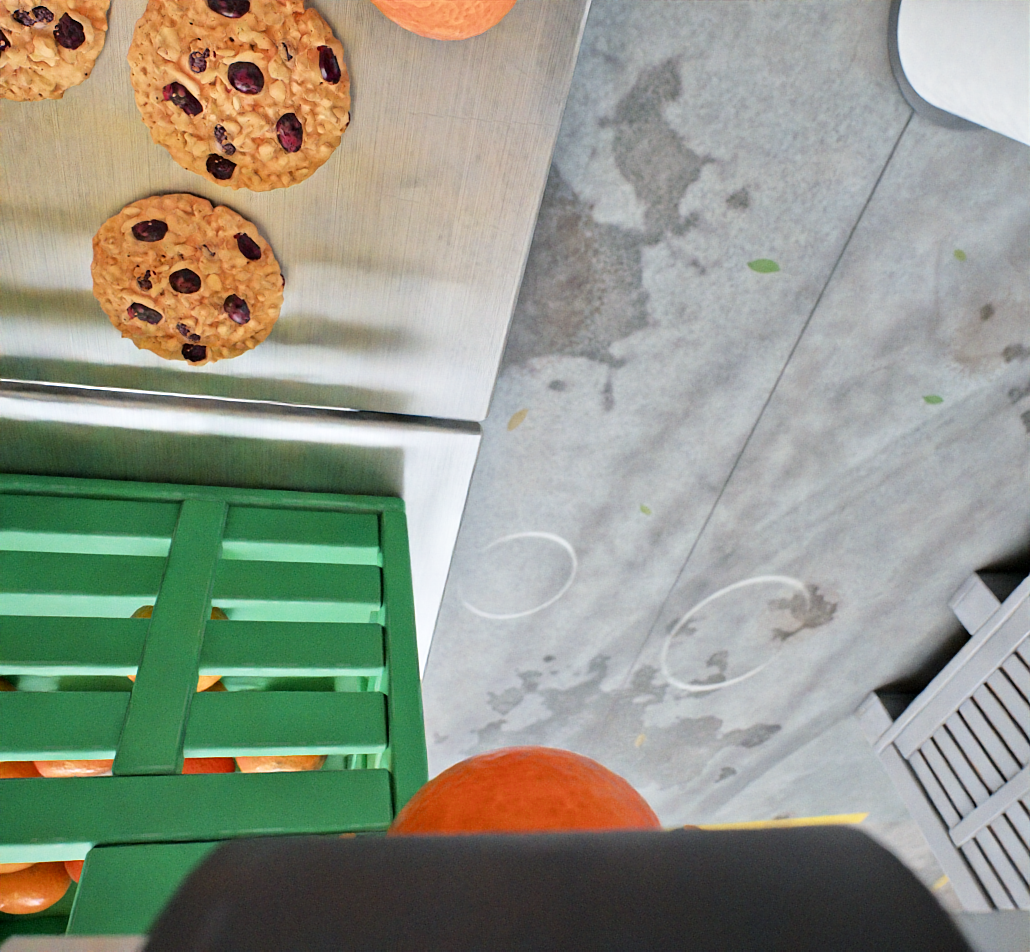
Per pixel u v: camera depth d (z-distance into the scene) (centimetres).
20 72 23.9
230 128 25.9
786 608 178.4
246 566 33.7
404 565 35.6
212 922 5.1
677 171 105.7
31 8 22.8
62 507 34.0
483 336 34.5
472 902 5.2
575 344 121.3
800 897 5.3
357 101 27.3
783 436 142.1
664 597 167.5
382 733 28.7
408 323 33.4
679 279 116.9
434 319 33.5
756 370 130.9
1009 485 163.3
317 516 37.3
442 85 27.4
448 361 35.0
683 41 94.8
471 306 33.4
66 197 27.6
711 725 208.3
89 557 32.1
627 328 121.0
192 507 35.4
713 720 206.7
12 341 30.8
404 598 34.0
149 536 33.9
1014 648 170.4
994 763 174.2
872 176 111.0
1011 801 167.4
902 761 198.9
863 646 195.6
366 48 26.2
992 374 141.1
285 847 6.1
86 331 31.1
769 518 156.5
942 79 92.5
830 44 97.9
